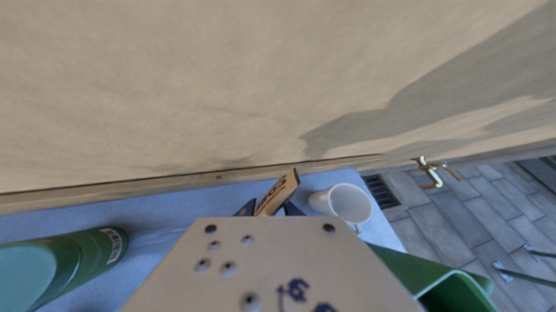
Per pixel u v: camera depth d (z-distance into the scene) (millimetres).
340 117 124
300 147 190
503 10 57
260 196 319
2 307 123
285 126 123
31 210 218
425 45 67
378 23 54
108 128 87
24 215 228
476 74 96
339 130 154
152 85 63
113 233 220
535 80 117
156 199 276
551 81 124
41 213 233
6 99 59
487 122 225
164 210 269
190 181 216
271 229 77
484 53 78
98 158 124
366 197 264
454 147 473
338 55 64
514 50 80
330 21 50
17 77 51
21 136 81
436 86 102
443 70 86
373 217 346
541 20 64
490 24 62
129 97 68
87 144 100
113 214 251
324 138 171
